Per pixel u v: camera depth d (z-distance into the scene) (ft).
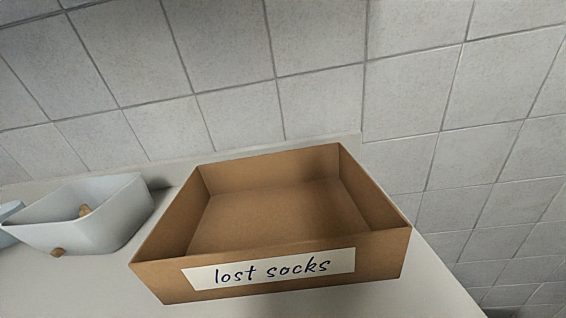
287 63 1.014
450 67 1.009
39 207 0.930
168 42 0.977
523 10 0.887
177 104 1.133
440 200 1.455
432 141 1.219
